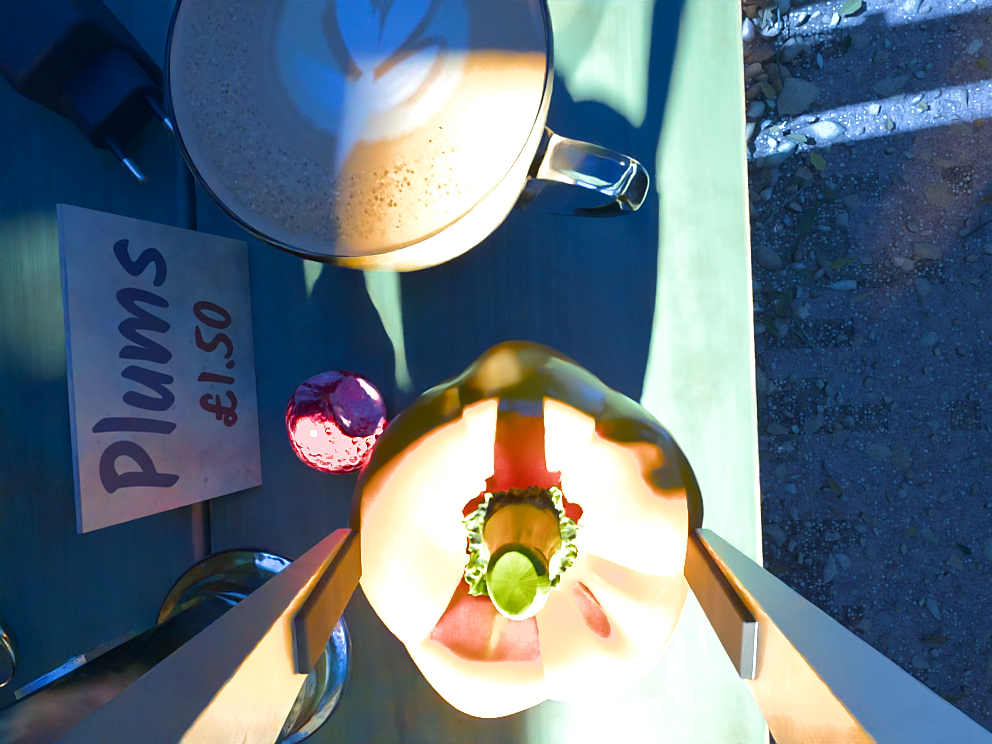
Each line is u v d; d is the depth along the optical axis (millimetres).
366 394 179
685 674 186
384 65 117
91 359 150
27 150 205
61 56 168
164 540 202
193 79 120
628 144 186
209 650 77
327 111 118
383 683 196
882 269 977
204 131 120
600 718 189
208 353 182
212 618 167
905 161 972
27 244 206
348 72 117
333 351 196
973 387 966
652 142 186
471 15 115
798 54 990
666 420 186
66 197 204
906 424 977
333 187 118
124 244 159
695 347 185
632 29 186
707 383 185
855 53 978
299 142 118
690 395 185
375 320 195
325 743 198
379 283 194
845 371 984
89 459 148
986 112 960
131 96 176
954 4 963
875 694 66
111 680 128
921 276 972
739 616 89
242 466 191
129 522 203
